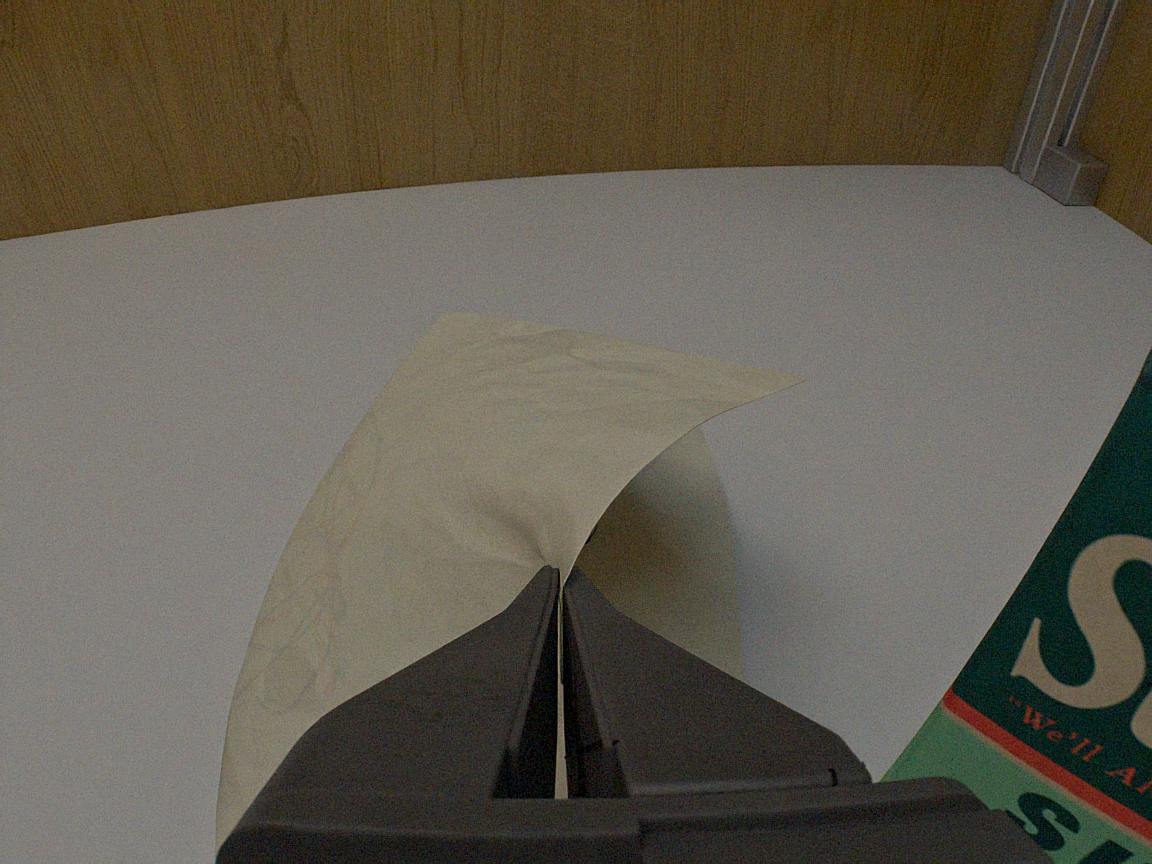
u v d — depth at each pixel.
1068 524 0.077
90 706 0.205
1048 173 0.561
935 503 0.292
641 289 0.404
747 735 0.066
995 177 0.585
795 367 0.357
